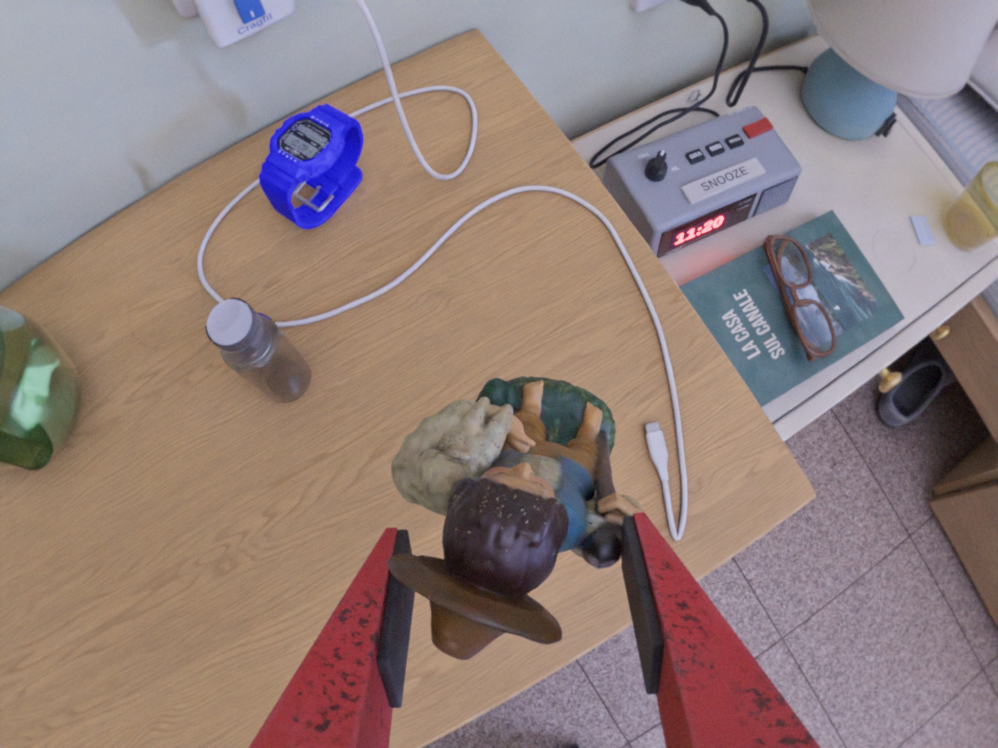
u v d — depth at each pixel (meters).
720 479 0.409
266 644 0.384
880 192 0.705
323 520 0.405
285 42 0.427
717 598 1.108
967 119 0.771
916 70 0.539
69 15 0.309
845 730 1.034
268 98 0.465
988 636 1.068
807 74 0.708
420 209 0.462
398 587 0.118
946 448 1.172
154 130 0.427
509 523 0.107
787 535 1.135
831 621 1.091
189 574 0.395
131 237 0.461
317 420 0.422
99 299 0.448
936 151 0.786
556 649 0.383
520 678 0.378
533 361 0.431
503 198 0.464
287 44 0.430
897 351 0.653
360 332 0.438
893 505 1.145
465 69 0.497
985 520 0.981
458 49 0.503
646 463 0.413
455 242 0.455
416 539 0.401
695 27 0.671
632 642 1.091
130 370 0.432
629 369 0.429
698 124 0.660
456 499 0.118
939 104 0.780
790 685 1.062
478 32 0.508
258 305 0.444
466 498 0.114
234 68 0.422
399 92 0.491
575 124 0.734
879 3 0.510
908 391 1.191
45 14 0.299
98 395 0.428
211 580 0.394
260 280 0.449
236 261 0.454
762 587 1.111
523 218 0.460
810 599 1.103
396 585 0.118
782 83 0.747
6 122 0.341
